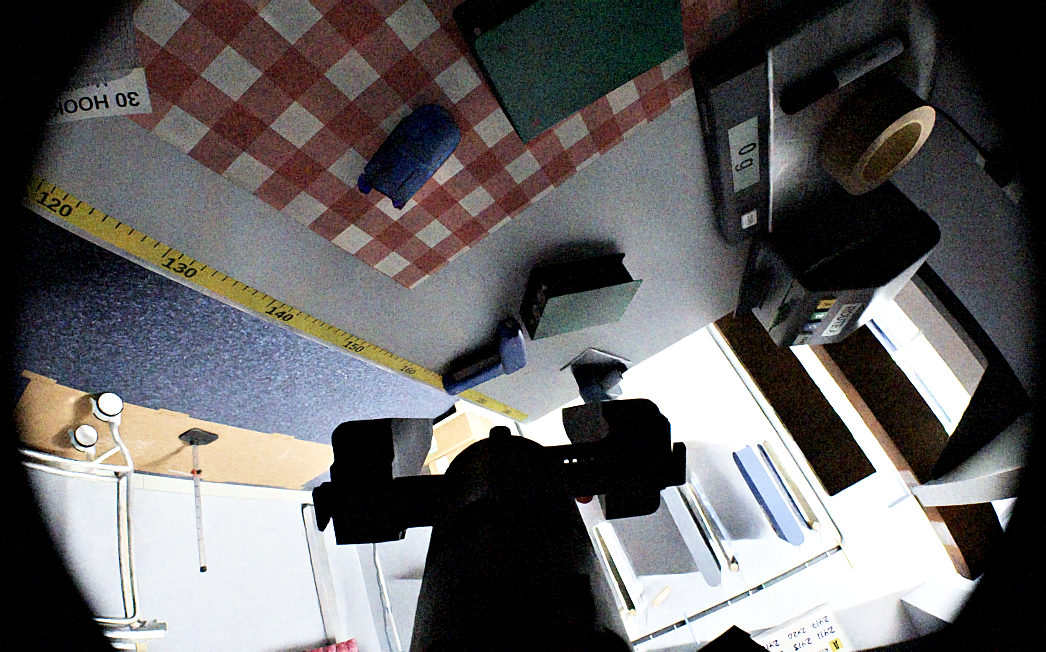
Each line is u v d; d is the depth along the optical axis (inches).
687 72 14.38
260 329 65.89
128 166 10.04
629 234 20.79
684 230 22.30
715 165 17.38
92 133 8.99
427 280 18.06
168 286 53.04
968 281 25.56
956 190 22.83
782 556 88.03
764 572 88.32
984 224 21.84
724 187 18.07
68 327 50.57
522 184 15.77
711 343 109.56
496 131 13.66
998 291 23.06
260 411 83.23
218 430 82.77
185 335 60.63
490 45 9.57
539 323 20.37
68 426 64.37
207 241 12.75
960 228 24.06
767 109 14.73
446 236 16.41
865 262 21.80
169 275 13.13
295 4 8.92
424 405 107.52
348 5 9.38
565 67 10.68
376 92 11.29
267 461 100.50
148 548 78.11
